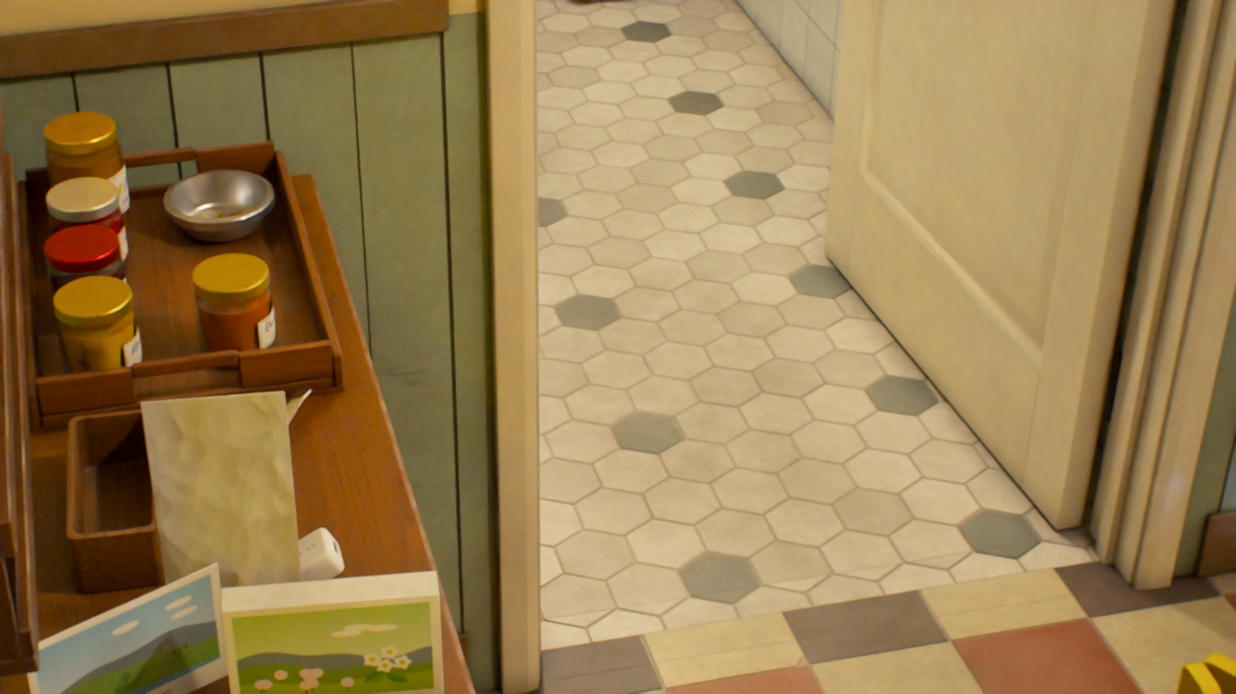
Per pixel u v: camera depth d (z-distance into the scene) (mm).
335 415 1724
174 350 1805
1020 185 2816
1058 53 2656
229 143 2116
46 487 1646
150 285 1902
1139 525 2717
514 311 2290
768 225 3636
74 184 1895
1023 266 2846
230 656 1370
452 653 1464
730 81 4145
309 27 2052
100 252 1786
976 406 3046
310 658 1379
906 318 3242
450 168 2189
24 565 1130
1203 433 2645
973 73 2898
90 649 1356
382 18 2064
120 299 1717
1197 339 2535
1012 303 2898
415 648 1383
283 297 1878
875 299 3350
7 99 2037
